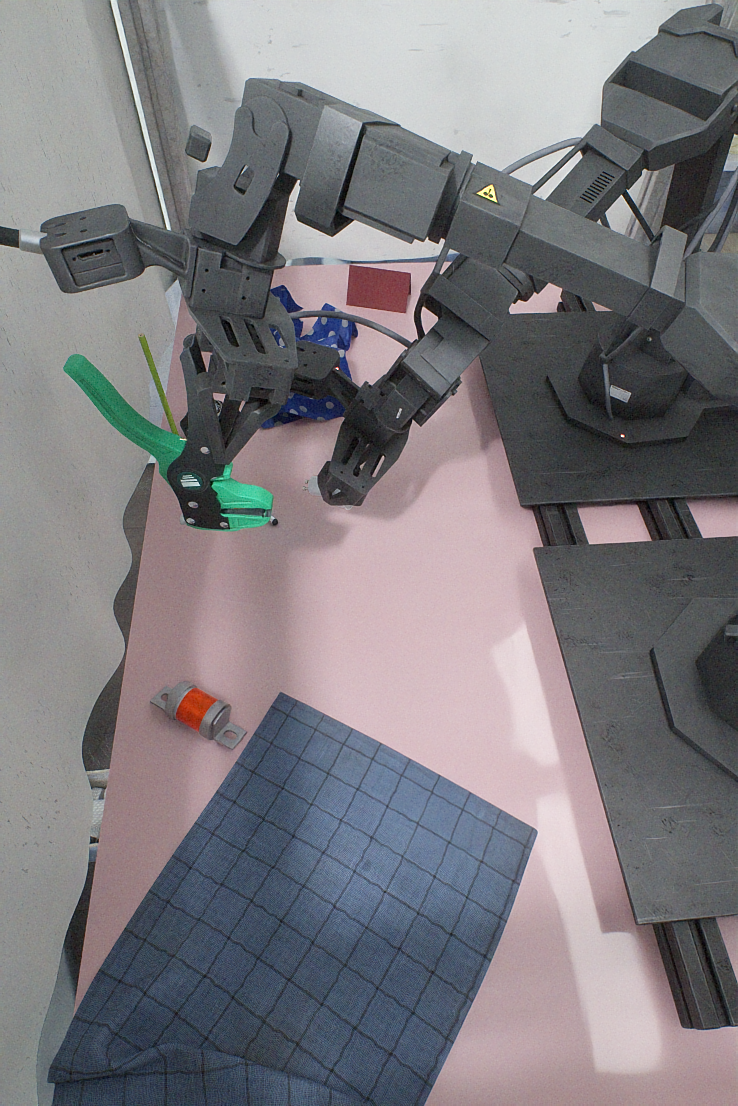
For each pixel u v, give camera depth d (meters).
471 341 0.528
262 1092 0.474
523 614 0.736
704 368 0.335
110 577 0.718
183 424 0.859
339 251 1.139
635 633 0.673
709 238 1.552
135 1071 0.491
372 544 0.788
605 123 0.517
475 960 0.539
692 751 0.601
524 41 0.908
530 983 0.532
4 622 0.491
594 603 0.693
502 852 0.589
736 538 0.748
